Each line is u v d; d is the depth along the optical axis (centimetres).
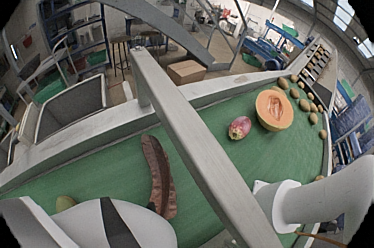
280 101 30.5
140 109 23.6
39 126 15.0
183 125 8.2
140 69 11.4
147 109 23.9
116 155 22.0
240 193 6.0
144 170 21.6
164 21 91.5
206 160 7.0
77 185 15.9
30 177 9.4
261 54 244.0
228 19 456.4
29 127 12.0
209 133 8.2
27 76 38.7
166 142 25.8
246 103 38.6
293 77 70.3
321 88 89.7
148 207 6.7
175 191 19.6
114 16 195.1
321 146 36.1
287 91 57.8
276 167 25.9
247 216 5.1
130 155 22.7
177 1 299.8
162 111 8.9
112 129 20.3
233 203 5.6
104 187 17.7
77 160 18.8
